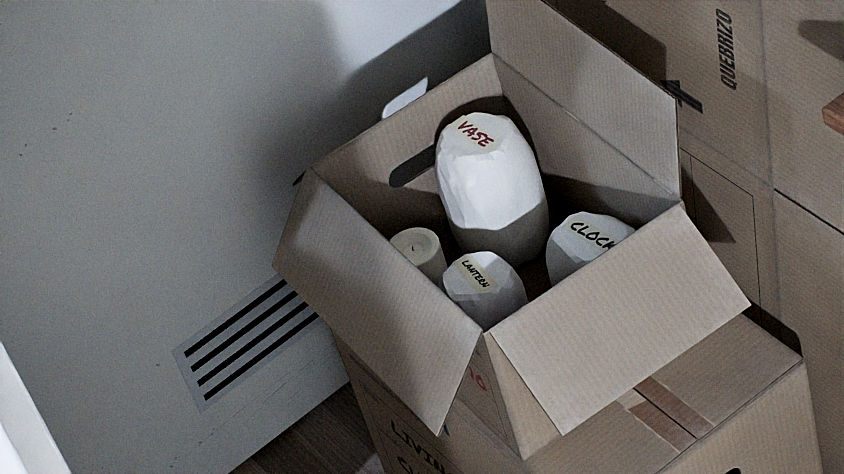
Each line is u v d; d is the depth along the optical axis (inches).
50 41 102.74
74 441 115.40
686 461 99.12
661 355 95.40
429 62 119.07
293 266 104.88
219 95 110.77
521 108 108.14
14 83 102.55
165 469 120.65
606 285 95.87
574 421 94.08
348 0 113.31
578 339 95.05
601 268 96.04
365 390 115.12
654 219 97.01
